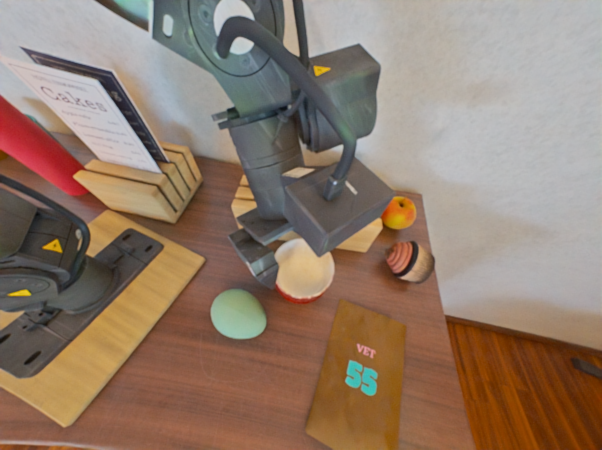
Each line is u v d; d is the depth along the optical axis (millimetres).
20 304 251
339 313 339
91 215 415
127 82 409
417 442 272
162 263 361
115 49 369
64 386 278
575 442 1007
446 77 319
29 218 220
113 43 362
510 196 471
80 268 286
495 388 1071
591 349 1127
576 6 263
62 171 397
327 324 333
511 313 985
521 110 341
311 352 312
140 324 313
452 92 333
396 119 376
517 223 533
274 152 189
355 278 373
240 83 137
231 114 160
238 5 111
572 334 1042
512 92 325
